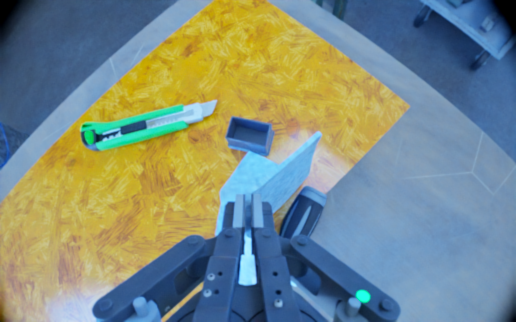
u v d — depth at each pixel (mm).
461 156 284
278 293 102
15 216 332
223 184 307
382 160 294
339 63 326
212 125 326
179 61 355
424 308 253
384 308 96
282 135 312
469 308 246
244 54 345
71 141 347
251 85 333
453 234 266
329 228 284
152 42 372
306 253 124
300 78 327
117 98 353
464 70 1114
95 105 356
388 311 96
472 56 1125
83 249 308
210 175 311
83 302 293
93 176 330
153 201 312
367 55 327
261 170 301
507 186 269
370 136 300
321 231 284
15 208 335
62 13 1524
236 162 311
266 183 187
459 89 1096
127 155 330
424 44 1167
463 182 277
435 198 277
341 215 286
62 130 356
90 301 292
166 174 318
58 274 305
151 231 304
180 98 341
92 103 360
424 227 272
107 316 92
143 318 100
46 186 336
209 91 338
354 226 281
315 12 352
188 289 128
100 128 325
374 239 276
